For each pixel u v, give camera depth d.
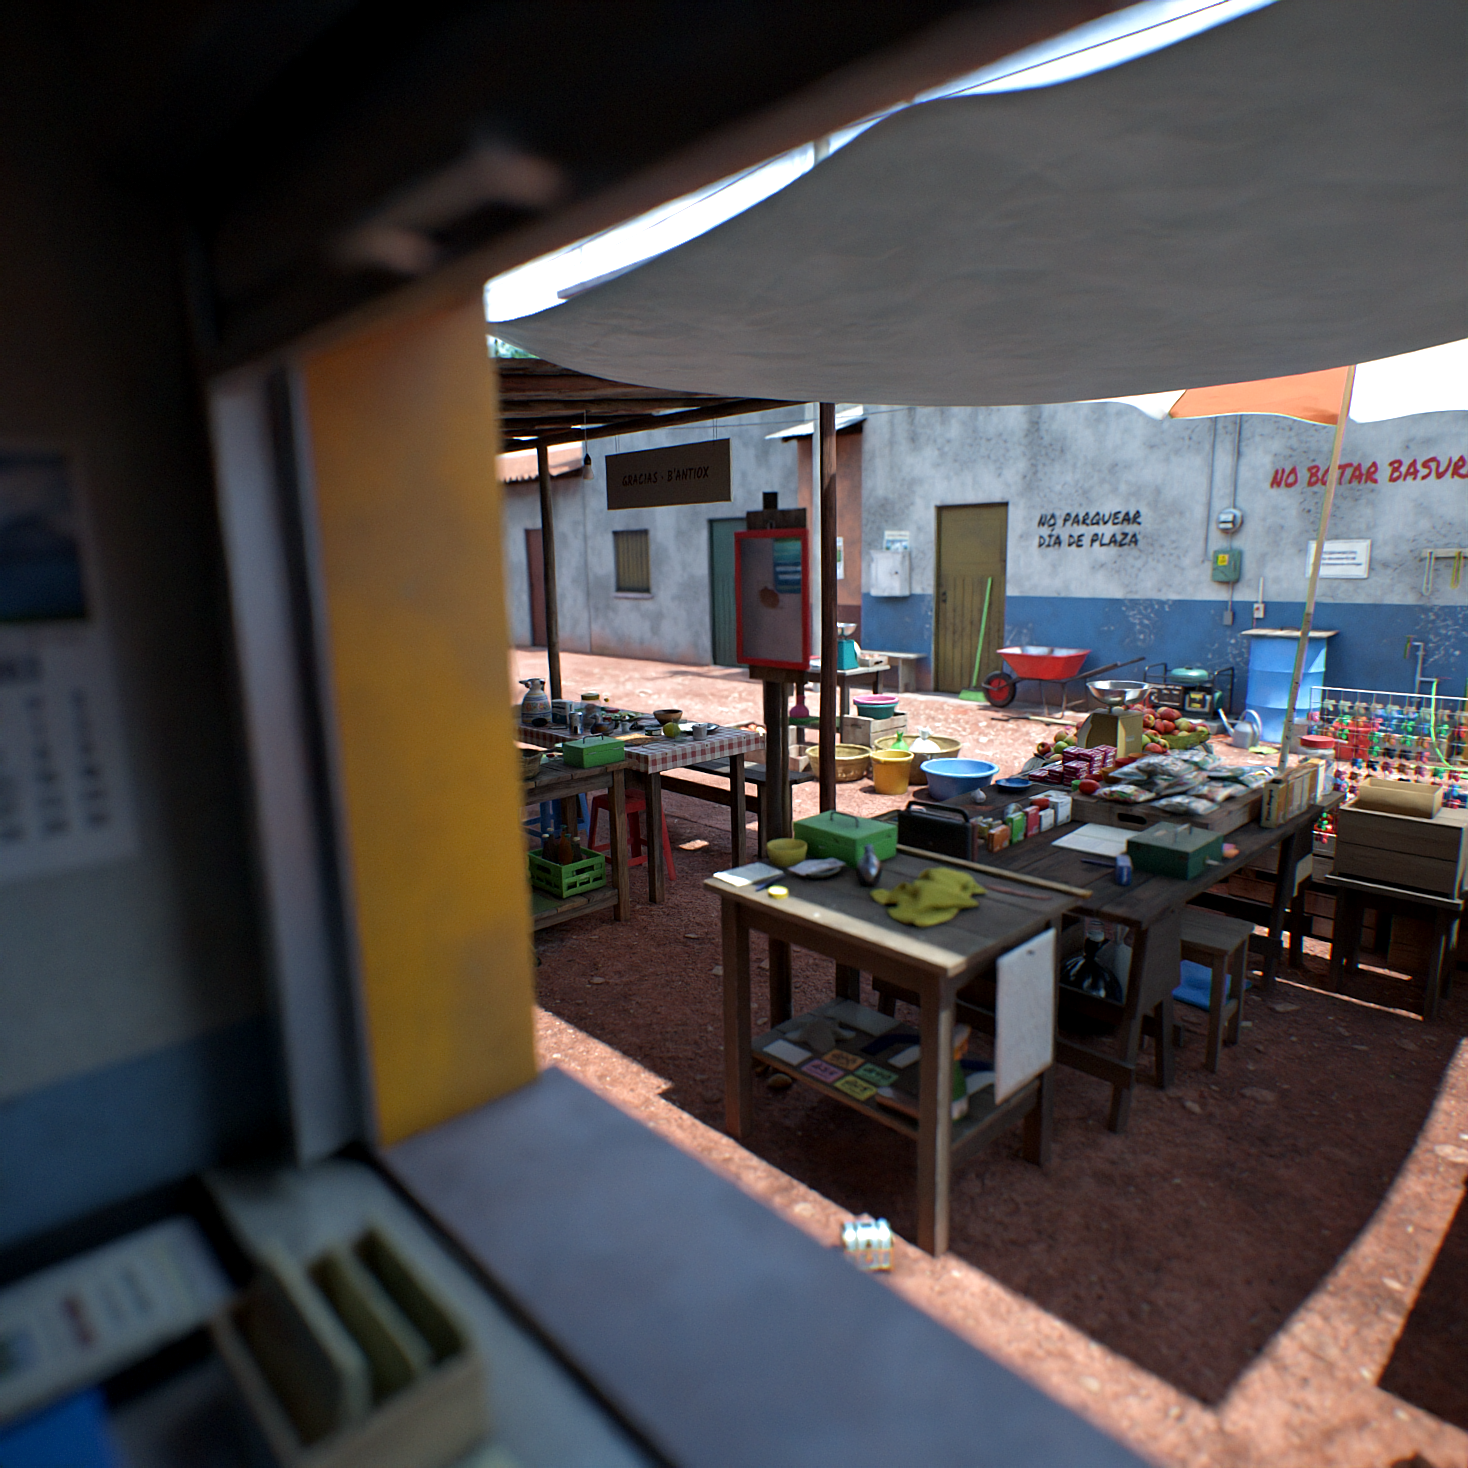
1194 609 8.624
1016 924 2.276
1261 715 7.825
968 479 10.082
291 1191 1.112
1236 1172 2.541
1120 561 9.044
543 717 5.173
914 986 2.199
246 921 1.156
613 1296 0.918
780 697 2.809
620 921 4.342
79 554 0.995
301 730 1.068
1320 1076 2.986
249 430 0.995
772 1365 0.837
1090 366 2.927
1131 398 5.114
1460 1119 2.748
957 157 1.971
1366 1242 2.278
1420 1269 2.191
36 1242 0.986
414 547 1.086
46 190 0.941
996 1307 2.111
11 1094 1.013
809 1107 2.883
